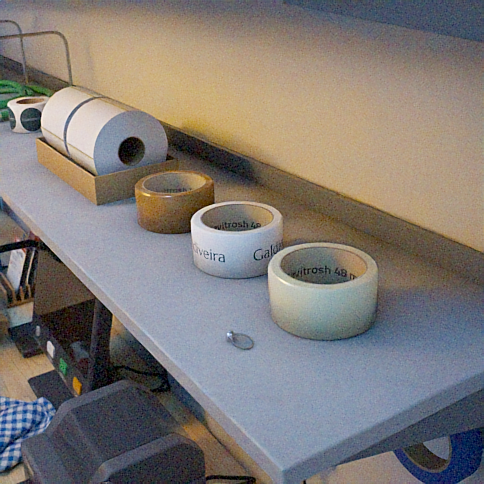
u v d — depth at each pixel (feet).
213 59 3.489
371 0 1.350
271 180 3.091
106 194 3.038
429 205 2.428
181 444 3.481
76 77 5.282
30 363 5.179
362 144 2.663
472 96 2.179
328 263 2.163
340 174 2.813
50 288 4.669
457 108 2.238
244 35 3.207
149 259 2.492
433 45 2.271
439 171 2.357
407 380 1.750
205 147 3.556
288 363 1.845
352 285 1.905
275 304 2.006
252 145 3.338
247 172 3.252
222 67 3.431
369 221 2.579
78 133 3.167
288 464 1.493
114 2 4.394
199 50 3.592
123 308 2.167
